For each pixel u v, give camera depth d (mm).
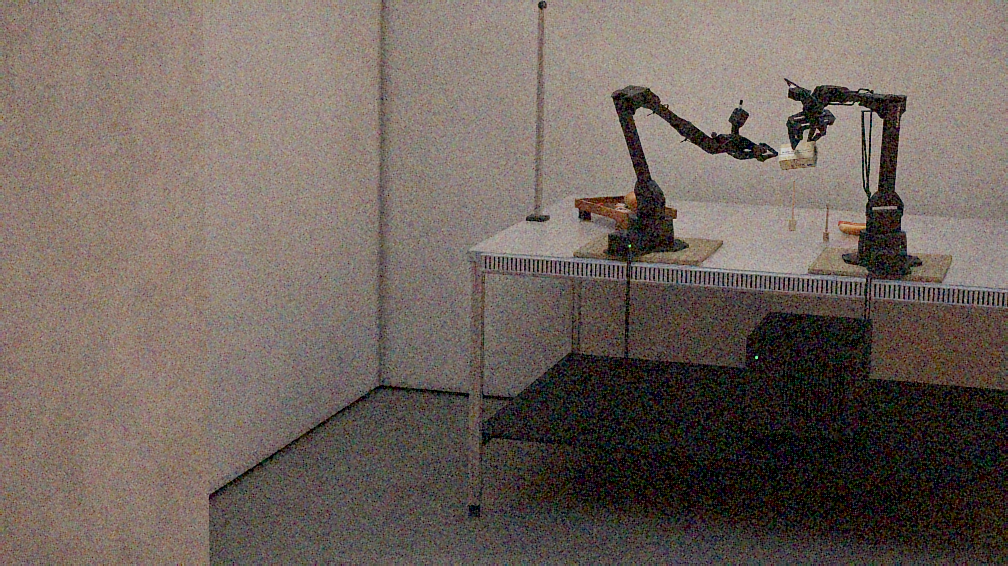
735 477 6054
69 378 4187
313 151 6317
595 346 6806
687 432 5650
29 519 4069
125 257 4390
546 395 6043
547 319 6840
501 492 5859
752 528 5563
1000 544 5461
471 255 5475
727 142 5554
